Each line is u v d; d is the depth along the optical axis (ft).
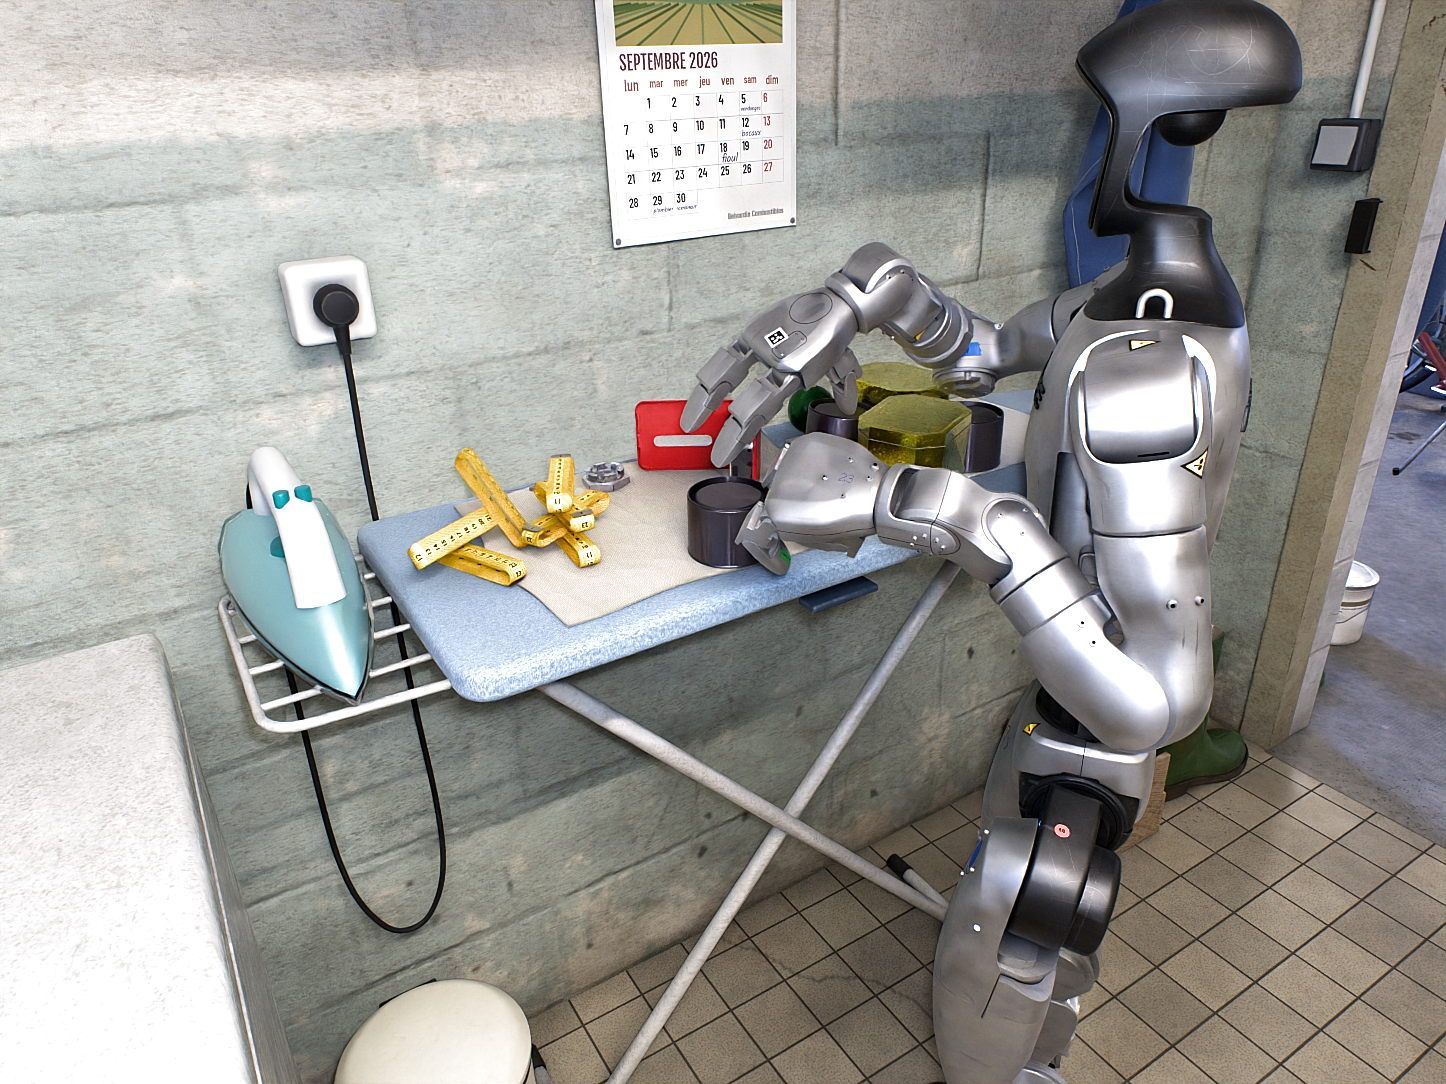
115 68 2.737
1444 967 4.995
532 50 3.305
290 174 3.058
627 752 4.620
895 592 5.223
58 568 3.095
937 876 5.674
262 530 2.843
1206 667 2.016
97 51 2.703
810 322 2.703
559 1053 4.724
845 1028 4.794
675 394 4.063
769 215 3.985
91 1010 1.709
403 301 3.371
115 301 2.935
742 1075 4.588
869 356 4.555
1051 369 2.340
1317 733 6.739
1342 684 7.257
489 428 3.682
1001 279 4.843
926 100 4.226
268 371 3.223
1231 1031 4.708
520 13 3.245
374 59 3.071
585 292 3.707
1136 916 5.359
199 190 2.946
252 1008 2.153
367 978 4.280
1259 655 6.466
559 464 3.071
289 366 3.251
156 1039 1.652
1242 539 6.380
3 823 2.160
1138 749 2.082
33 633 3.124
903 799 5.930
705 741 4.874
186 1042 1.645
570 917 4.799
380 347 3.384
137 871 2.012
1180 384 1.916
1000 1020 2.814
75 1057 1.627
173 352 3.063
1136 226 2.247
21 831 2.134
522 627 2.660
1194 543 1.967
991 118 4.447
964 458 3.407
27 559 3.041
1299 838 5.850
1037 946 2.783
